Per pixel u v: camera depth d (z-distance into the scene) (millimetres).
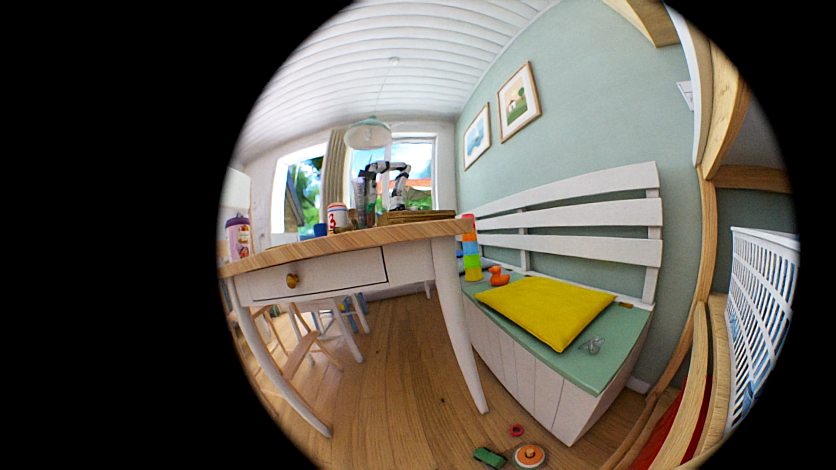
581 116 503
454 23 353
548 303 438
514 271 962
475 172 1430
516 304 468
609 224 474
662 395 249
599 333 328
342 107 730
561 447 254
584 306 404
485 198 1321
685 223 294
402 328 1053
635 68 222
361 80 558
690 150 219
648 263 374
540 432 337
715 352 78
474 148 1365
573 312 383
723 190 160
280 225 725
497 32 512
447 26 368
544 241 748
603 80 352
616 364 220
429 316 1274
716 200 189
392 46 373
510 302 482
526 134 797
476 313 686
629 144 389
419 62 681
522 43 564
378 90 810
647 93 249
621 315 376
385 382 512
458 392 549
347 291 236
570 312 383
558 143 640
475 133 1314
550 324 348
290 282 127
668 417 116
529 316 391
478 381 415
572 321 349
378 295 1550
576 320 352
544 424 350
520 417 418
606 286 564
